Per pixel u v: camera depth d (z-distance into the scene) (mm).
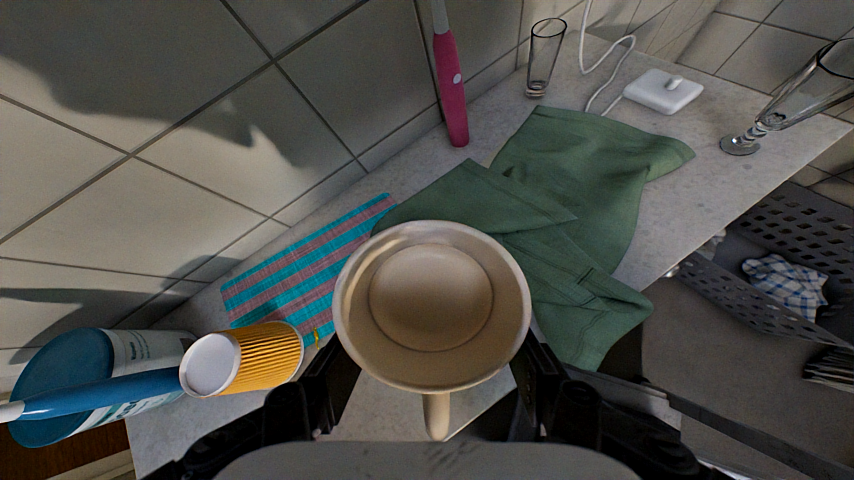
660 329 945
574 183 322
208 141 244
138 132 210
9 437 1364
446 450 61
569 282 256
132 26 169
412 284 190
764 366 851
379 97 312
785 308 693
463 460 59
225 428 83
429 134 403
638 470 72
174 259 321
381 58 277
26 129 176
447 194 344
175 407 328
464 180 346
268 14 201
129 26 168
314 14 217
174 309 384
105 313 324
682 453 67
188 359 263
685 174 300
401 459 60
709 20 703
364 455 61
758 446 472
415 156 393
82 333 277
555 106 372
